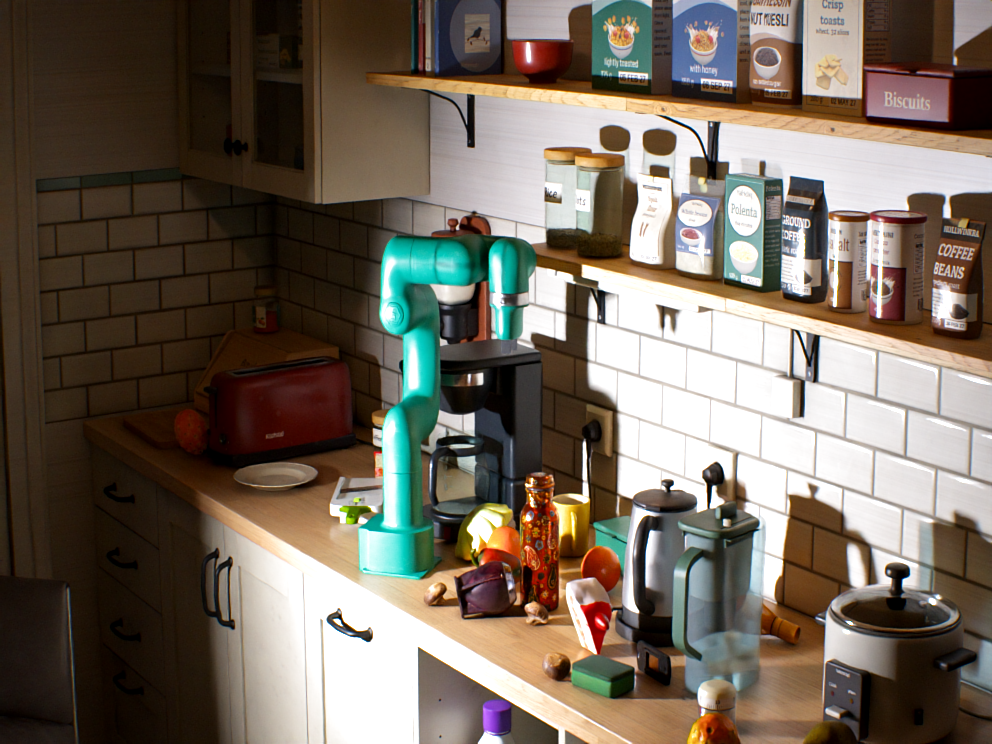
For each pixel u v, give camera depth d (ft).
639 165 11.860
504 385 12.372
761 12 10.082
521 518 10.938
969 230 9.049
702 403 11.530
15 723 13.121
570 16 12.346
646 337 11.964
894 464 10.126
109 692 15.811
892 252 9.342
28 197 14.987
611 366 12.325
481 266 11.284
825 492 10.633
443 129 13.863
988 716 9.272
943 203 9.635
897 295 9.368
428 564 11.678
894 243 9.332
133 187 15.608
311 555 12.004
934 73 8.812
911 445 10.001
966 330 9.018
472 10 12.807
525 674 9.989
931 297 9.777
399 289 11.387
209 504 13.302
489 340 12.733
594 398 12.516
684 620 9.450
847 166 10.234
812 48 9.740
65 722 13.553
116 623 15.286
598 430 12.397
